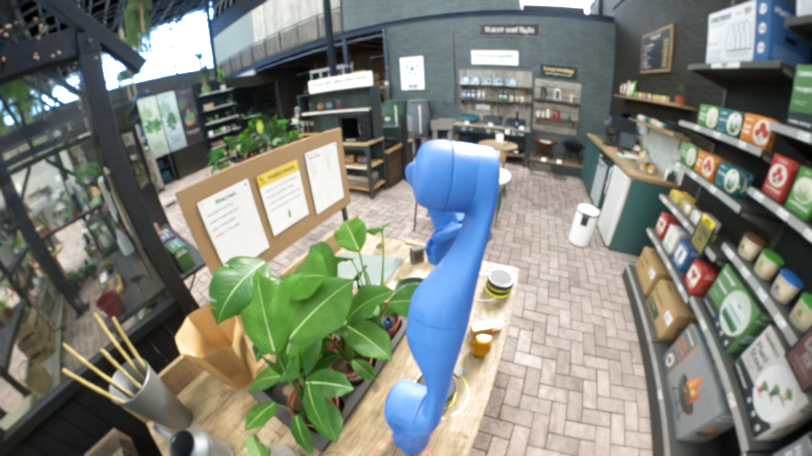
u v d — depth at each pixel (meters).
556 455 0.857
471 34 4.475
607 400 1.025
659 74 1.822
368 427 0.587
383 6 5.085
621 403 0.972
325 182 1.210
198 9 8.128
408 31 5.054
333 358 0.600
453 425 0.571
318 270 0.515
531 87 4.420
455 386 0.626
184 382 0.638
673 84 1.566
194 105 6.469
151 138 5.495
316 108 4.094
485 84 4.738
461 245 0.325
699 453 0.432
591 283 1.924
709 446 0.424
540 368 1.360
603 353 1.315
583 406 1.051
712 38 0.623
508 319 0.883
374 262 1.267
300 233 1.128
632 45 2.421
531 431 1.018
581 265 2.156
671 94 1.635
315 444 0.500
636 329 1.377
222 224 0.773
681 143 1.530
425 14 4.786
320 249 0.672
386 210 3.516
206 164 7.422
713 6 0.685
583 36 3.378
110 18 3.612
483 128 4.817
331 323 0.484
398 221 3.227
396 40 5.295
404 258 1.283
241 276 0.519
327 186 1.229
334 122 4.055
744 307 0.487
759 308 0.400
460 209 0.308
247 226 0.869
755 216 0.529
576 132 4.359
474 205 0.298
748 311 0.457
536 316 1.744
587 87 3.823
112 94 6.354
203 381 0.677
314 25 6.185
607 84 3.567
